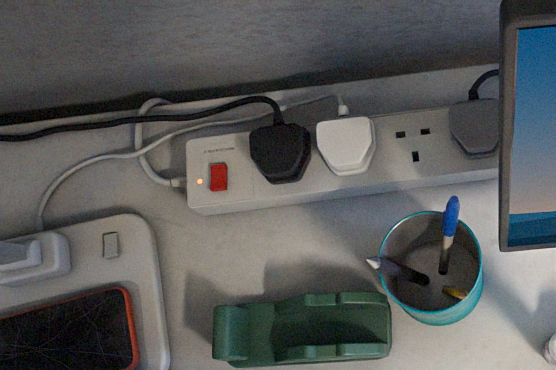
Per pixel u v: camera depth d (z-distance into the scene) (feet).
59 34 1.986
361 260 2.153
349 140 2.044
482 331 2.093
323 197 2.158
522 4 0.852
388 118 2.148
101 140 2.267
